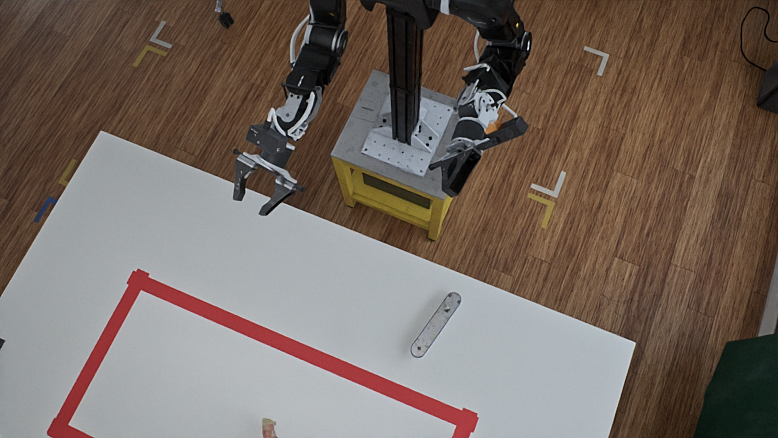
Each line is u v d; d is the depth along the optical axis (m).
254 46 2.370
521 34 1.172
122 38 2.400
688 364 1.942
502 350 1.232
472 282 1.279
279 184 1.174
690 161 2.170
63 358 1.248
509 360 1.226
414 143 1.660
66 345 1.256
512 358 1.227
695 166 2.163
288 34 2.384
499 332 1.244
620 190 2.140
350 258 1.303
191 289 1.289
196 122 2.269
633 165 2.170
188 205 1.351
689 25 2.356
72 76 2.349
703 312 1.995
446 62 2.325
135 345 1.253
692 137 2.200
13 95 2.329
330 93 2.294
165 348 1.250
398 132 1.636
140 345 1.253
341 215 2.136
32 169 2.224
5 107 2.313
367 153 1.684
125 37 2.401
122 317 1.273
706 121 2.220
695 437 1.774
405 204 1.985
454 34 2.365
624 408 1.904
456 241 2.095
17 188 2.201
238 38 2.384
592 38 2.345
